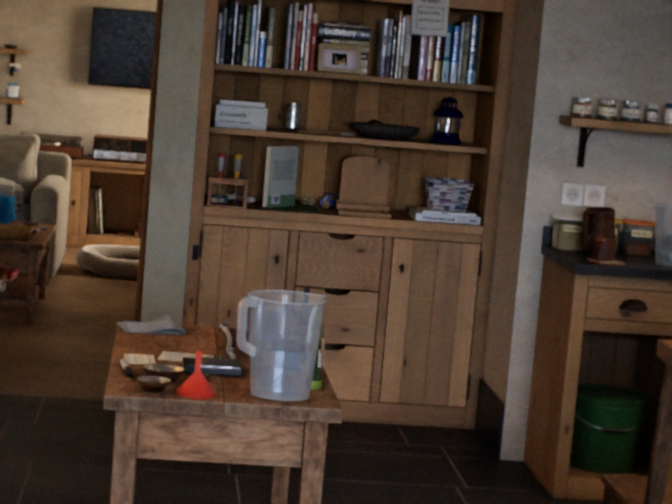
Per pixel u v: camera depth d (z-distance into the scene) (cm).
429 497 588.4
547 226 640.2
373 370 693.5
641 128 619.3
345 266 686.7
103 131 1195.3
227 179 676.4
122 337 410.8
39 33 1182.0
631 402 605.3
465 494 596.3
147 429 351.1
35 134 1044.1
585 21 632.3
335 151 721.1
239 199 704.0
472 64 690.4
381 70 686.3
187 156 674.6
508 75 682.7
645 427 632.4
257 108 684.7
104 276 1035.7
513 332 645.5
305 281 685.9
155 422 351.1
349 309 689.2
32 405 677.0
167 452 352.1
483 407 685.3
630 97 637.8
